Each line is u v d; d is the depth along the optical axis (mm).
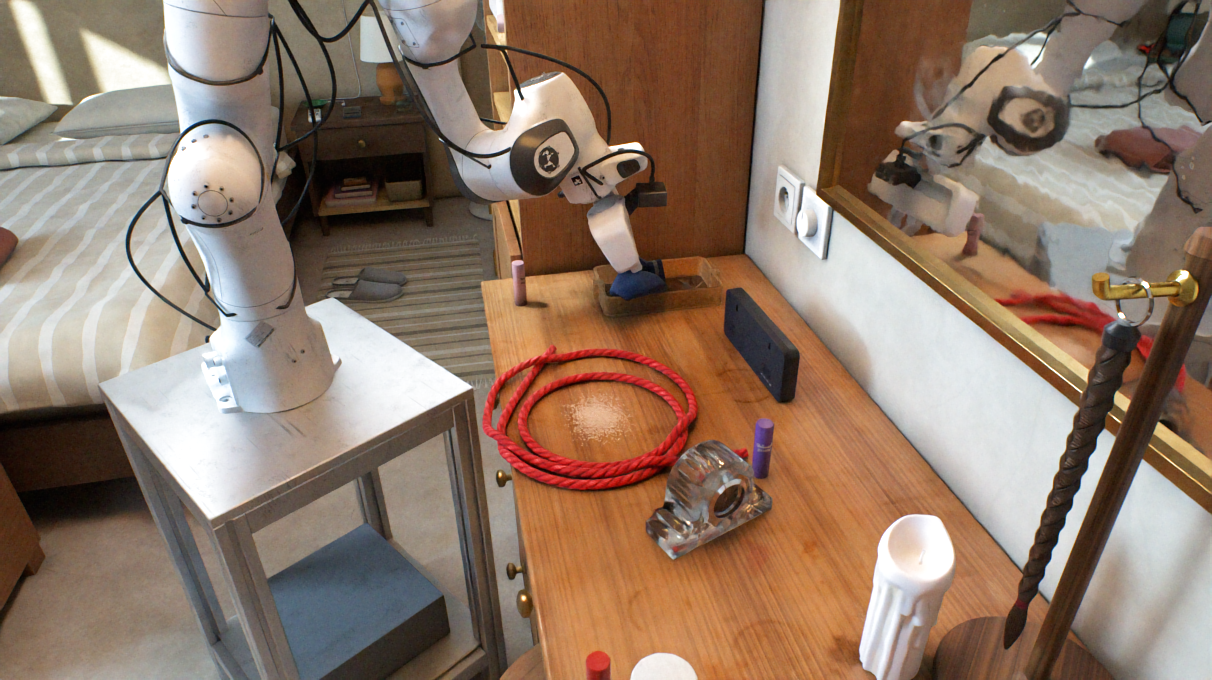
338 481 1066
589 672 616
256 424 1107
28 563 1788
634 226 1372
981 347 809
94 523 1950
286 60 3386
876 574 657
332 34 3372
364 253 3284
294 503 1027
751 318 1078
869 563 797
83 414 1806
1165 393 496
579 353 1129
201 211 915
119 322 1717
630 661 703
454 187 3814
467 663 1429
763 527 842
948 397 876
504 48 999
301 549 1865
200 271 1995
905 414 969
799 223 1142
